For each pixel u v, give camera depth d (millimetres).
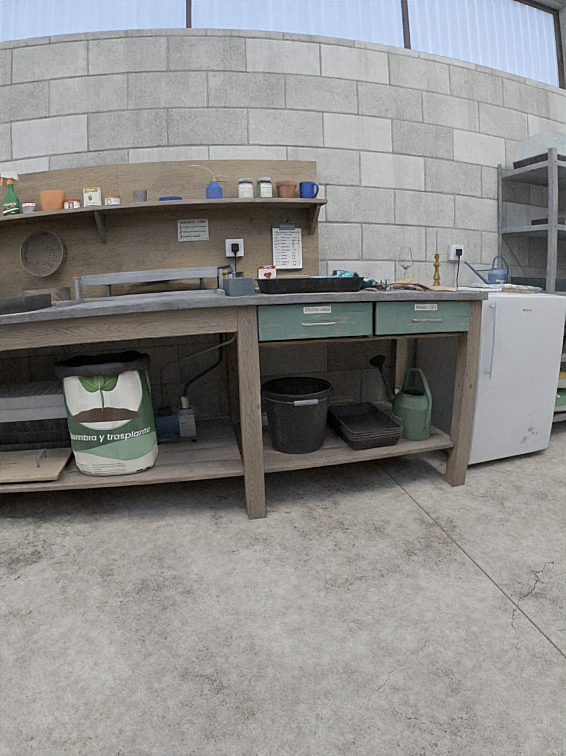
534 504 1546
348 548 1392
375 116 1987
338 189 2048
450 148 2098
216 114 1842
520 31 2076
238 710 797
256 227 2000
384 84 1949
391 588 1177
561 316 1778
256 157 1934
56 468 1504
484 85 2037
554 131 2187
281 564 1323
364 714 773
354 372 2311
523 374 1807
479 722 712
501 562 1232
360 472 1957
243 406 1474
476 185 2182
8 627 988
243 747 707
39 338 1280
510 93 2076
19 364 1949
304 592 1187
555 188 1789
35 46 1578
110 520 1582
